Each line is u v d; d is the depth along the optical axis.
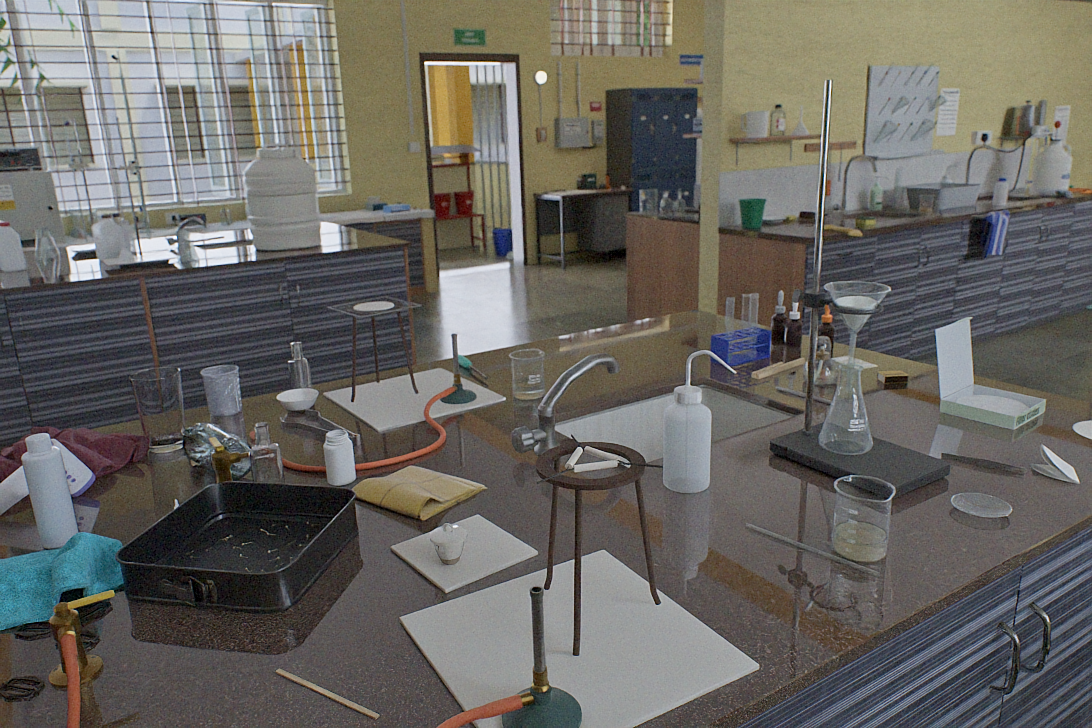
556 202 8.901
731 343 2.027
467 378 1.945
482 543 1.162
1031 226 5.241
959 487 1.294
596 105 8.965
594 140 9.058
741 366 1.960
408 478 1.377
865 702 1.019
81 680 0.902
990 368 4.819
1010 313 5.339
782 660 0.899
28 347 3.495
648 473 1.387
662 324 2.388
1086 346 5.185
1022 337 5.439
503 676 0.880
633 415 1.805
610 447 0.963
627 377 1.908
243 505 1.279
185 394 3.887
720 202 4.573
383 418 1.679
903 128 5.272
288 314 4.069
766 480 1.344
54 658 0.949
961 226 4.816
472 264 9.101
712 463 1.417
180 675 0.911
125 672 0.920
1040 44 5.949
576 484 0.868
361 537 1.205
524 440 1.442
